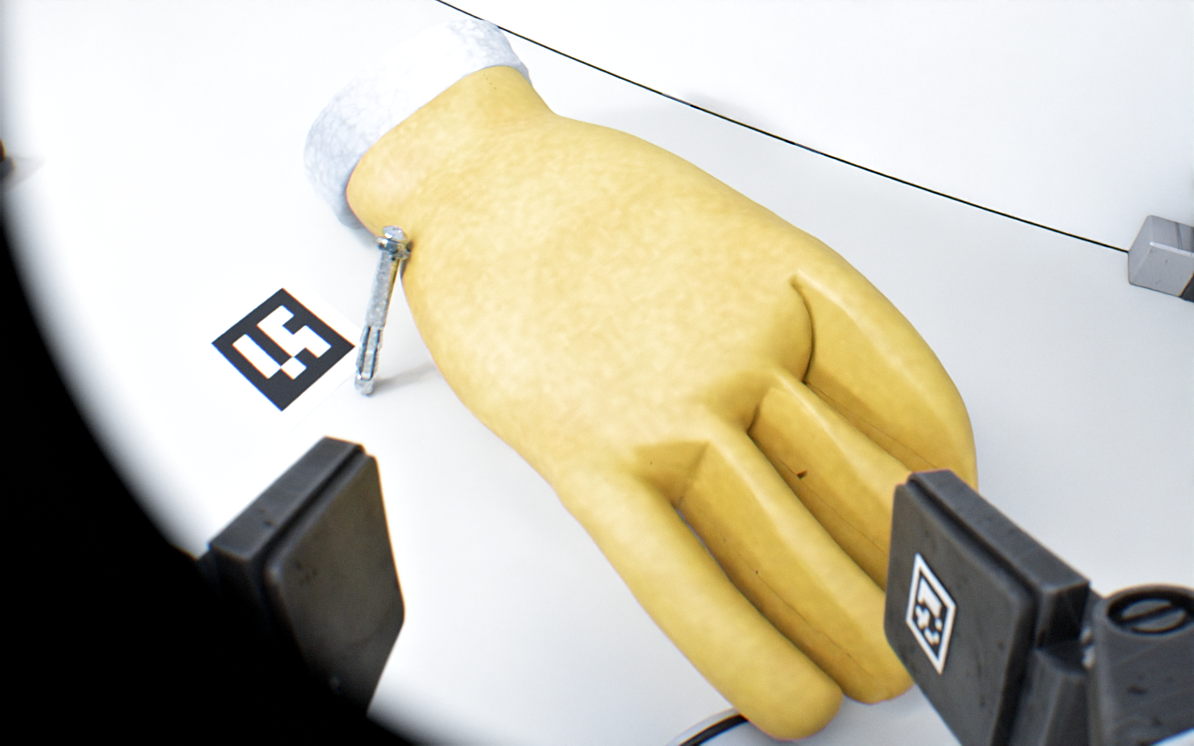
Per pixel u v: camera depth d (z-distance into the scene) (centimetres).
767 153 38.6
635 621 15.1
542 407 16.0
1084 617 5.7
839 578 13.1
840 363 18.1
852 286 18.7
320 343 20.1
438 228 20.0
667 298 18.2
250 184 25.3
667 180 21.4
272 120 29.5
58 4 29.3
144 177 22.5
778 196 35.6
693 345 17.2
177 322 17.6
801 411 16.4
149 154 23.8
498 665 12.3
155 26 32.0
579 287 18.5
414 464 17.5
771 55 38.8
